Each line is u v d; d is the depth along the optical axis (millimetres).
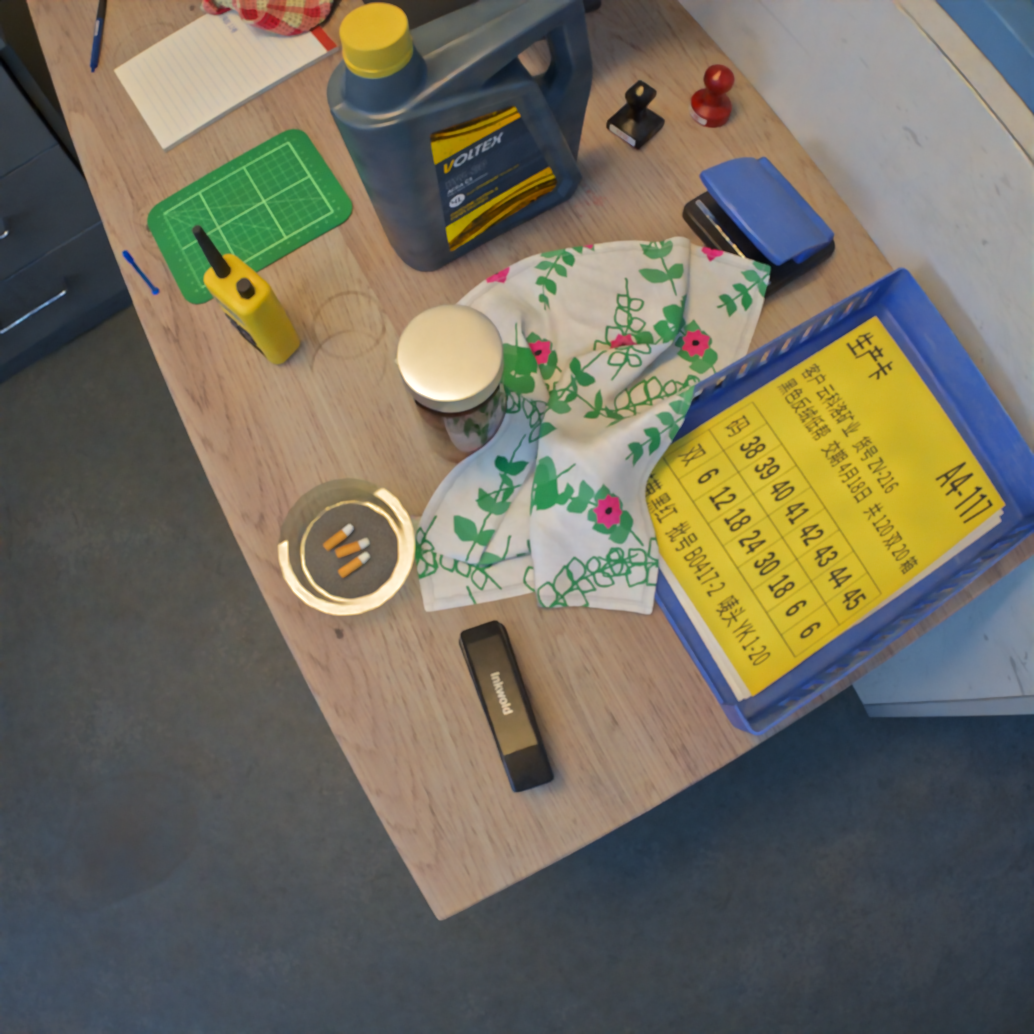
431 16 847
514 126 662
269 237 806
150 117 835
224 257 680
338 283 798
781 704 699
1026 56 542
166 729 1449
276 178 820
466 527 739
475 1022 1343
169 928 1373
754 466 750
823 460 751
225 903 1385
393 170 632
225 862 1401
